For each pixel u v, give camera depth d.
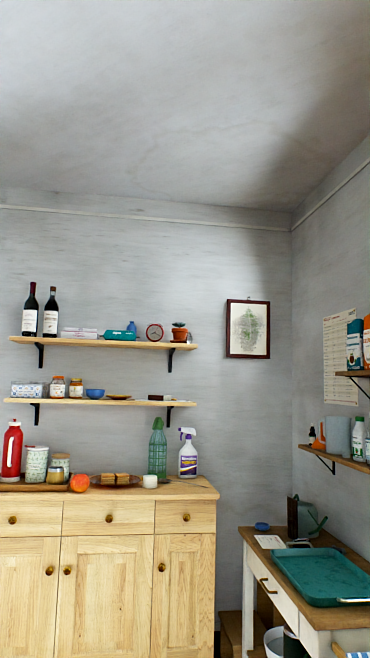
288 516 1.838
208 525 1.899
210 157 1.992
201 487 2.024
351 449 1.793
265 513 2.338
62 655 1.750
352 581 1.430
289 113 1.654
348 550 1.710
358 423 1.614
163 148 1.927
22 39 1.331
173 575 1.857
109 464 2.252
